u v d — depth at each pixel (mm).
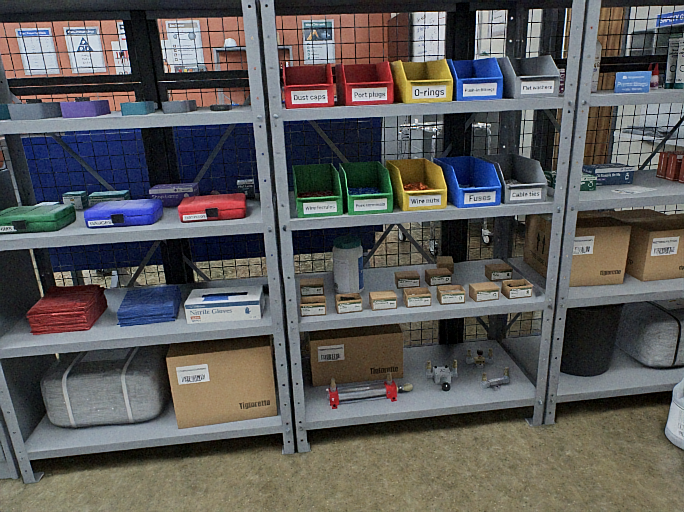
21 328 1671
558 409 1963
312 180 1779
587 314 1856
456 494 1582
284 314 2100
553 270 1678
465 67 1719
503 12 4132
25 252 1868
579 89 1498
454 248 2089
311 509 1547
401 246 3958
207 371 1692
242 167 2276
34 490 1664
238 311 1655
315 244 2418
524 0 1759
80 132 2414
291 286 1585
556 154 3798
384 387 1863
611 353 1958
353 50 8403
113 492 1643
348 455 1765
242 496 1607
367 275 2009
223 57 8201
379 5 1767
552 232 1634
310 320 1647
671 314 1945
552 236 1638
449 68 1533
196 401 1720
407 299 1699
